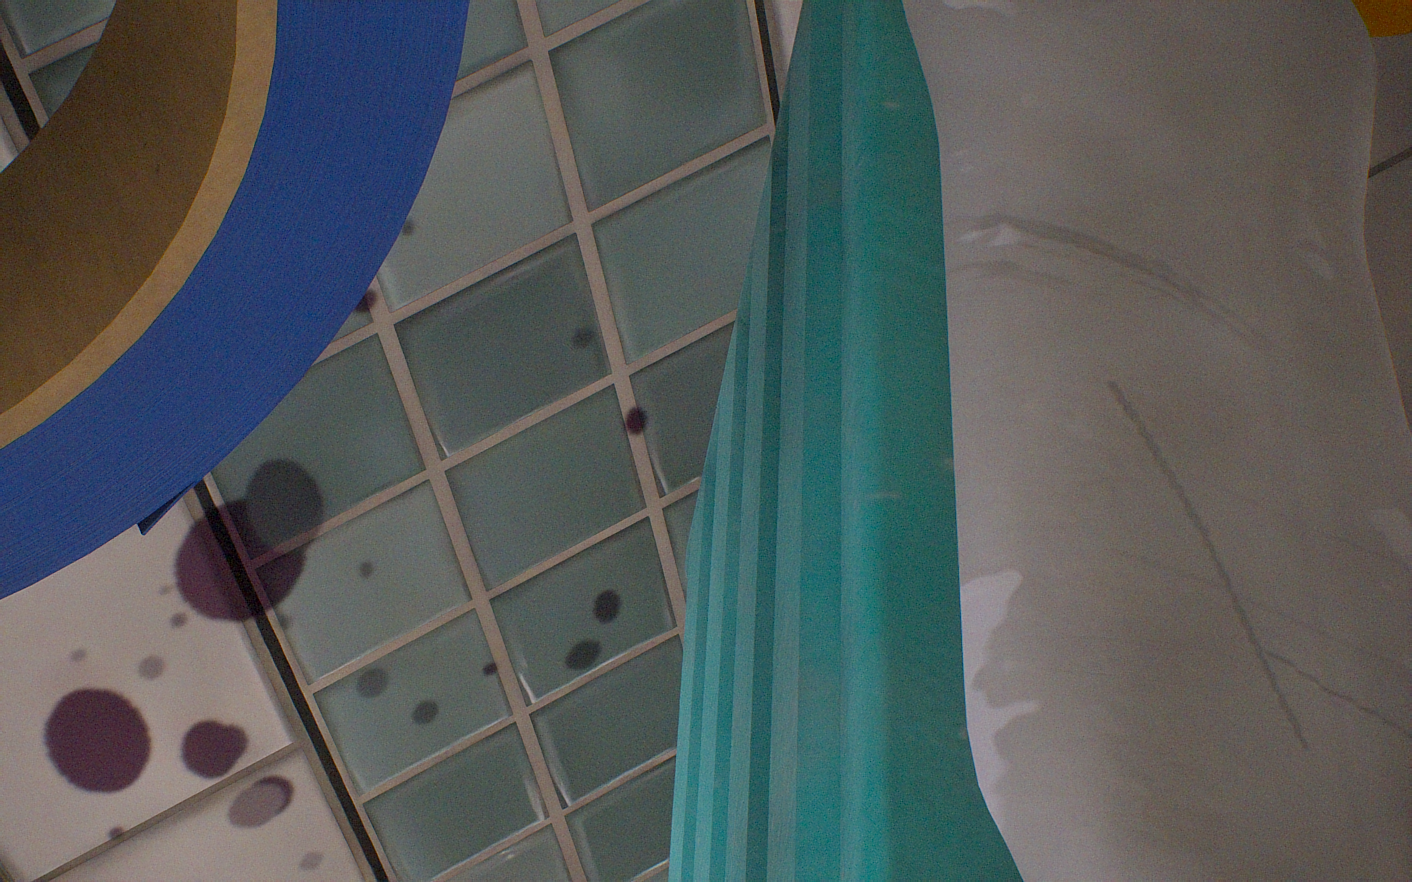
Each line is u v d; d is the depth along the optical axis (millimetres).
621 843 358
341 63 184
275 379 202
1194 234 50
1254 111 54
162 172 192
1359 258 53
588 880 362
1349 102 55
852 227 51
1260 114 54
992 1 55
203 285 193
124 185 196
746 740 51
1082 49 53
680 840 64
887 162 52
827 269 52
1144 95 53
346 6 180
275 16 179
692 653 68
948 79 54
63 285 197
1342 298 51
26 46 229
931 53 55
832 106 57
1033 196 50
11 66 241
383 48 184
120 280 193
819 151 56
